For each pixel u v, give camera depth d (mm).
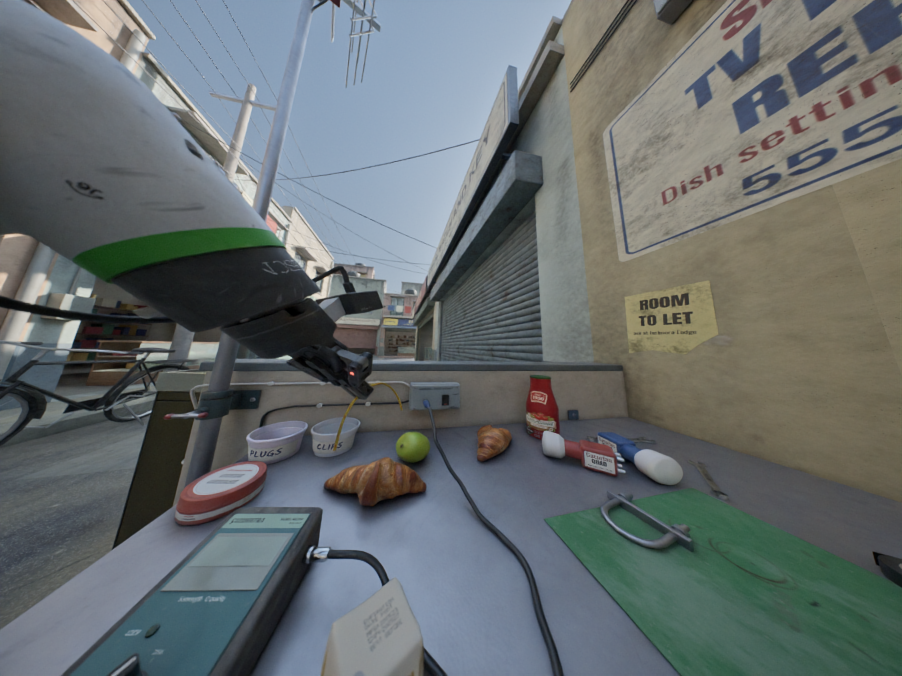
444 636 153
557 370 657
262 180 494
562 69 1139
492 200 1493
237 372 479
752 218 470
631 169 738
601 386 682
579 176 966
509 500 291
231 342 428
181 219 102
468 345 2597
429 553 214
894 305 328
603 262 816
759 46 479
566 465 383
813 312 392
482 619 163
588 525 251
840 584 193
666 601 176
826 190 389
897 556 223
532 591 179
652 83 693
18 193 80
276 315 148
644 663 142
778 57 452
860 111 364
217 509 249
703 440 518
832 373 371
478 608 170
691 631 158
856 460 346
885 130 344
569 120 1057
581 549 221
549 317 1089
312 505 273
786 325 419
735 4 521
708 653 146
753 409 449
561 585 188
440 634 154
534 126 1365
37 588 620
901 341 322
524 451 431
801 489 331
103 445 1459
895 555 224
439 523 250
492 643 150
